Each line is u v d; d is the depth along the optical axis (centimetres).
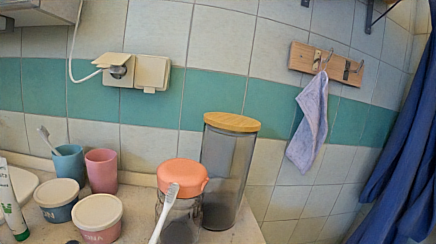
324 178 52.9
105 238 24.3
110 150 39.2
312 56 39.7
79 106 38.2
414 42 43.1
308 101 39.0
